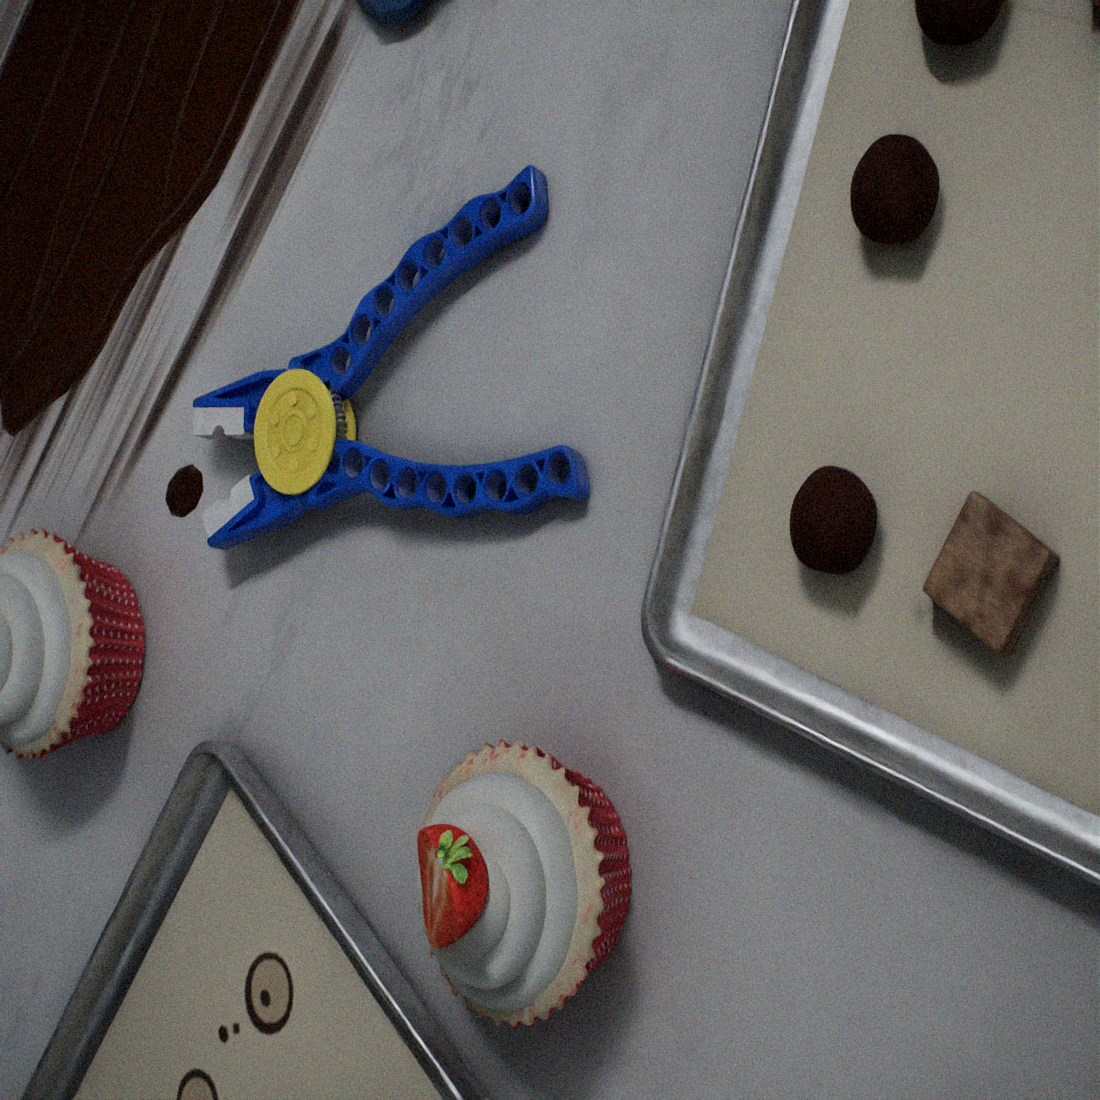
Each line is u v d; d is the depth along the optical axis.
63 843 0.616
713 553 0.475
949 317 0.442
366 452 0.531
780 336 0.468
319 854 0.551
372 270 0.554
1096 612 0.417
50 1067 0.595
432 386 0.538
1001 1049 0.428
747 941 0.467
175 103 0.605
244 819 0.564
